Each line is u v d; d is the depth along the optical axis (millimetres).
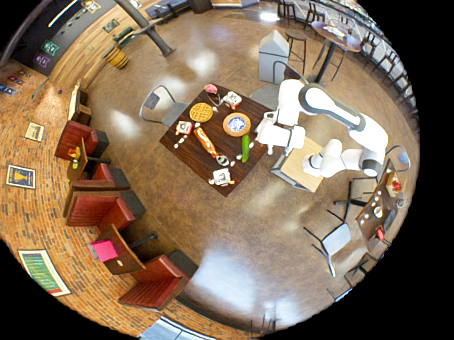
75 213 1129
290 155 894
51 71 2985
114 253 994
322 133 1241
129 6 1205
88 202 1199
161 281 937
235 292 929
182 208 1677
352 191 823
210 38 2467
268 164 1445
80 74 4533
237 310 660
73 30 2342
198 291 1107
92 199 1241
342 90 1156
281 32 1817
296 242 994
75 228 1263
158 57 2947
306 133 1337
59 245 723
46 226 774
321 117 1281
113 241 1077
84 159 1678
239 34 2197
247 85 1802
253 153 843
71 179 1822
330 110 236
